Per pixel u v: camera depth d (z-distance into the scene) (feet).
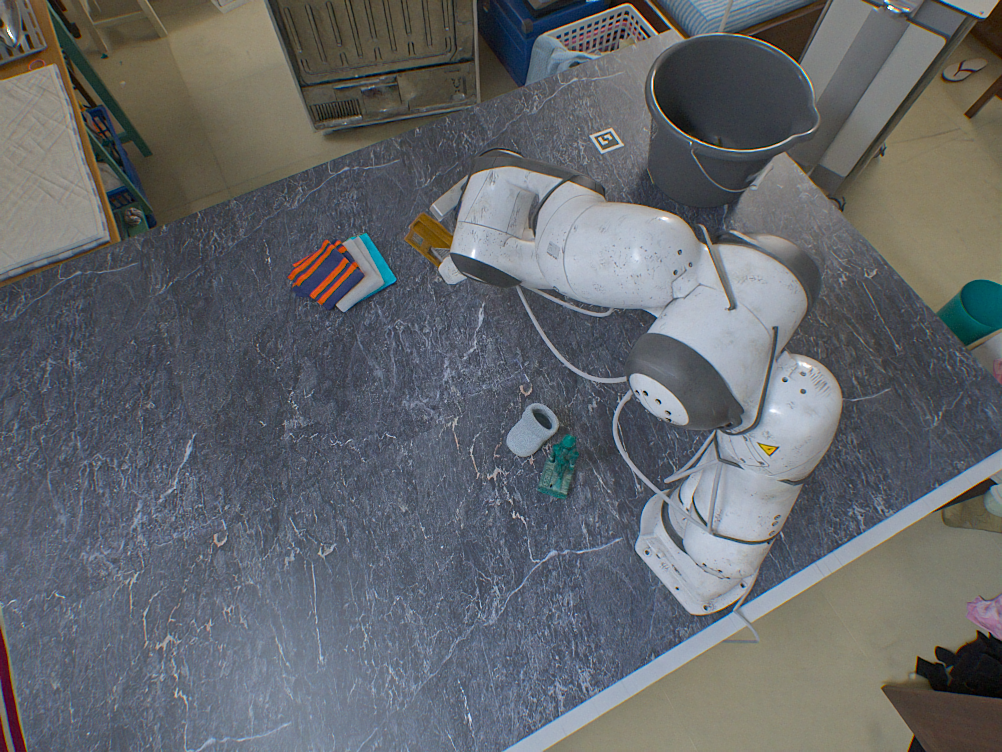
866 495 3.803
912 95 6.508
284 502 3.803
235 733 3.299
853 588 6.334
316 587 3.599
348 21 7.358
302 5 7.069
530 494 3.816
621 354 4.203
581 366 4.168
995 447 3.924
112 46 9.648
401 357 4.202
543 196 2.321
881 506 3.775
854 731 5.815
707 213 4.683
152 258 4.541
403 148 4.961
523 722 3.314
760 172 4.357
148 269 4.502
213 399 4.083
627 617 3.525
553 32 7.879
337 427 4.000
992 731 4.614
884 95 6.392
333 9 7.193
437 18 7.563
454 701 3.356
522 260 2.774
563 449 3.225
